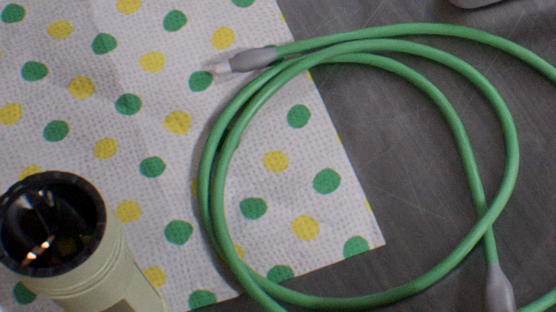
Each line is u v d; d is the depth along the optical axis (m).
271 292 0.546
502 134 0.583
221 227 0.554
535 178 0.573
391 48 0.596
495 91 0.587
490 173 0.575
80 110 0.589
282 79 0.588
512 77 0.596
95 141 0.582
